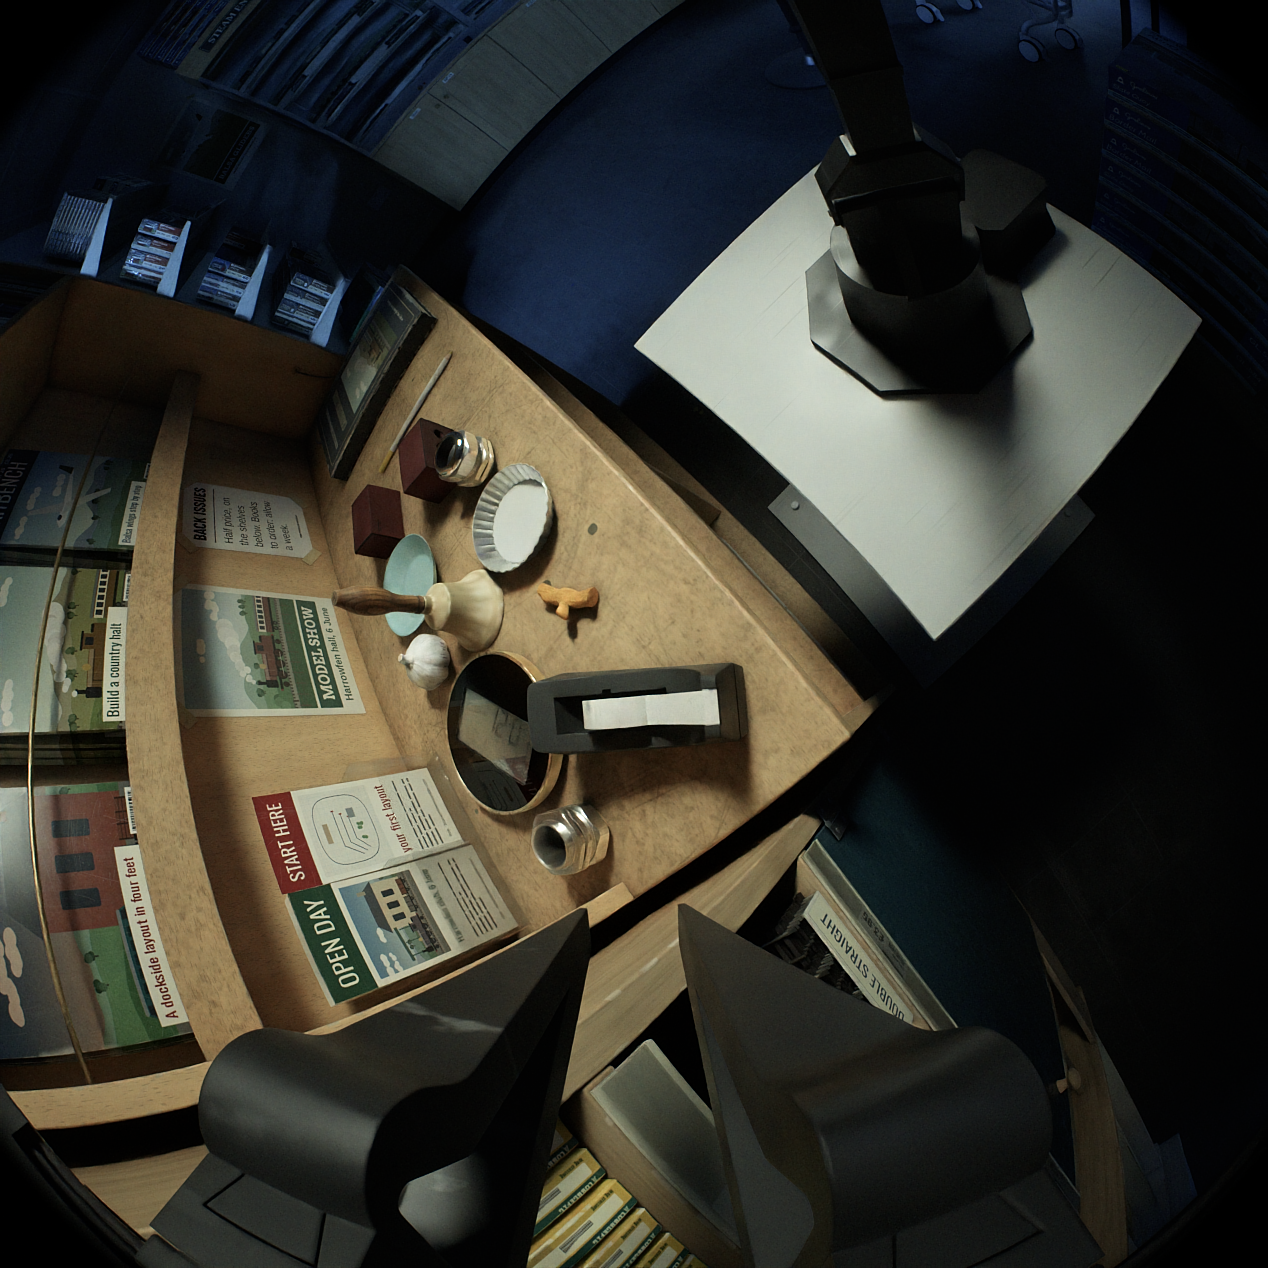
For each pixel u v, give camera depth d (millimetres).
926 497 338
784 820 392
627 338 1384
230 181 1250
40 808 171
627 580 393
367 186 1800
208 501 575
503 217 1857
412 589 557
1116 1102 391
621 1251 70
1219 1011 332
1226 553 515
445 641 521
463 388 539
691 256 1268
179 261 885
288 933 320
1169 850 558
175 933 196
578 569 421
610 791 393
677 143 1315
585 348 1476
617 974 173
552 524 440
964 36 611
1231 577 508
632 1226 80
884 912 304
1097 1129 256
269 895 332
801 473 396
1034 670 792
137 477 433
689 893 352
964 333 301
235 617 504
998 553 306
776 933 249
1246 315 263
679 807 359
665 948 169
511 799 424
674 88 1338
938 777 891
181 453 476
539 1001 58
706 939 71
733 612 344
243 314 1224
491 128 1646
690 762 356
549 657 435
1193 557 572
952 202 204
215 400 666
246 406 725
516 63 1356
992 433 306
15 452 261
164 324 485
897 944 280
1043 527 285
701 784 350
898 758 725
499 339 989
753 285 421
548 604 438
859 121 157
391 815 457
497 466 489
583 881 405
